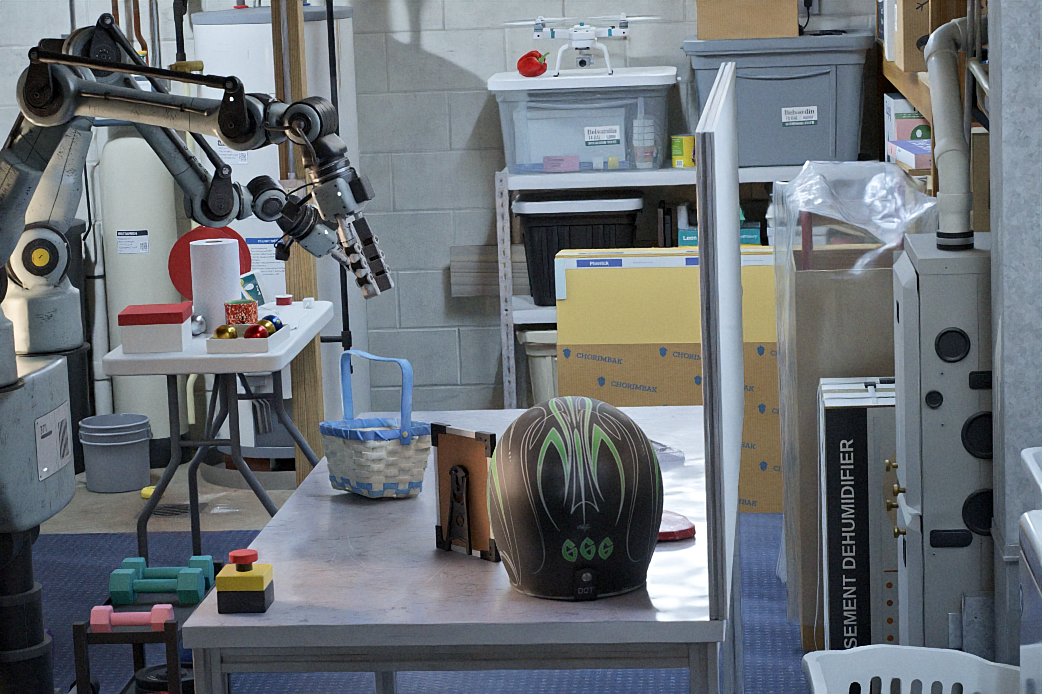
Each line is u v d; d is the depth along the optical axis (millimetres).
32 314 4445
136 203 8658
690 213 8500
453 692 6096
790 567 7126
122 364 6435
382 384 9003
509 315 8452
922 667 4496
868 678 4500
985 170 5520
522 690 6090
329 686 6184
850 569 5839
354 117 8440
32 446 4267
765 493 7771
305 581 3845
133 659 6070
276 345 6512
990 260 5003
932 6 6291
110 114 3982
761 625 6561
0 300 4173
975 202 5532
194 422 8464
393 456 4331
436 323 8954
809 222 6487
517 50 8780
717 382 3494
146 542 6635
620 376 7782
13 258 4439
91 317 8954
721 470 3512
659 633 3558
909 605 5203
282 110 3893
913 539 5154
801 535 6279
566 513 3616
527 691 6080
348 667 3619
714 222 3458
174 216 8772
